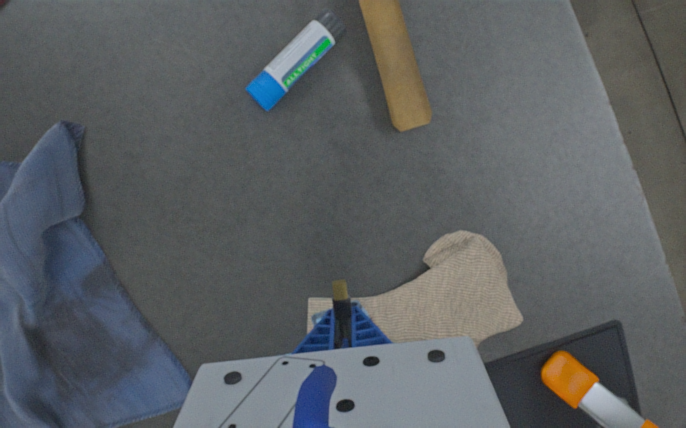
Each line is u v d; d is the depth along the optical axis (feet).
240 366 0.636
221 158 1.559
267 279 1.586
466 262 1.582
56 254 1.502
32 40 1.489
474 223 1.643
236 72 1.553
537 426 1.685
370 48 1.589
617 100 4.630
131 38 1.520
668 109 4.684
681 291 4.766
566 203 1.670
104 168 1.527
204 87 1.546
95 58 1.512
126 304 1.540
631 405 1.716
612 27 4.600
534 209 1.660
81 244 1.518
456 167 1.630
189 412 0.563
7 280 1.419
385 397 0.554
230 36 1.548
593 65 1.661
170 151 1.544
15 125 1.495
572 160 1.666
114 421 1.550
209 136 1.553
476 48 1.622
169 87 1.536
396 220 1.618
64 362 1.525
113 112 1.523
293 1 1.561
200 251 1.563
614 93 4.625
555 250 1.672
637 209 1.695
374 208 1.610
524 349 1.675
